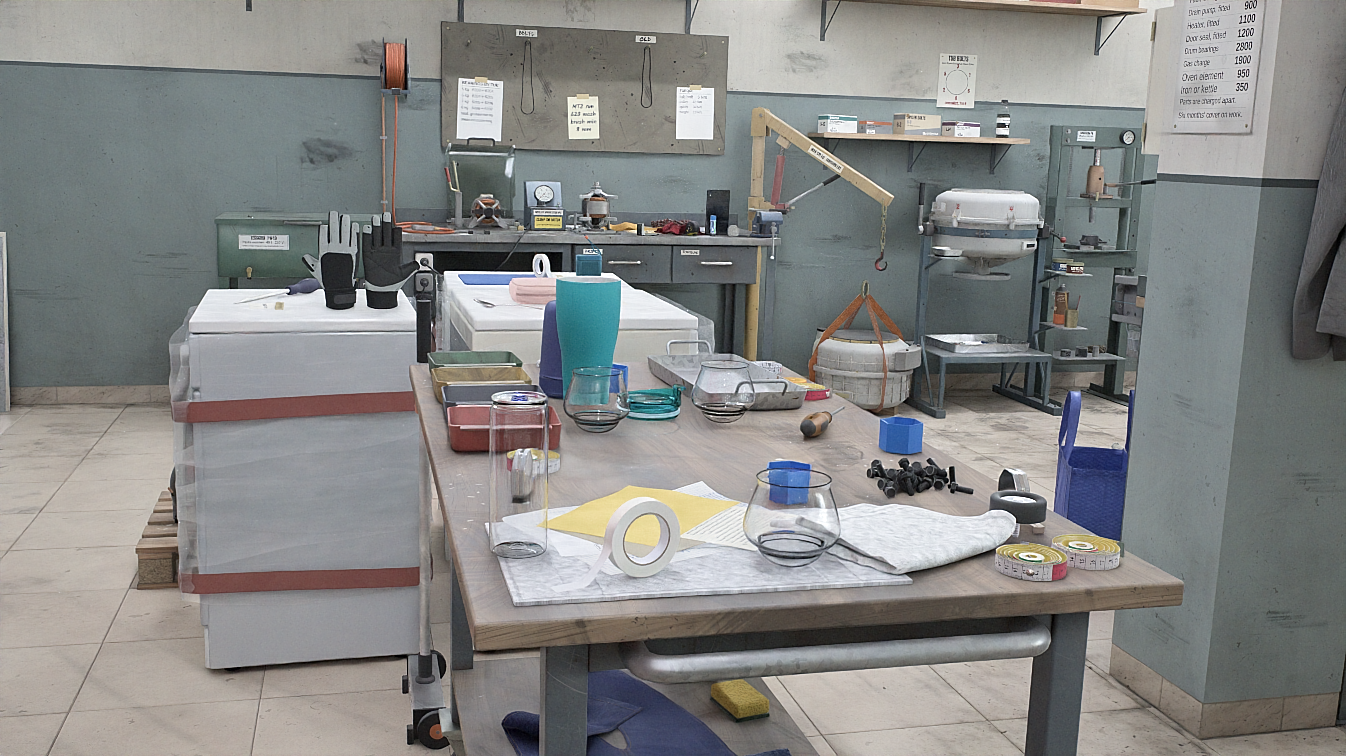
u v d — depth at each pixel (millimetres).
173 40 5760
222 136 5882
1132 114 6960
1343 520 2849
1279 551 2823
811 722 2899
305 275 5469
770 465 1535
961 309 6928
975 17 6644
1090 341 7153
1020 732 2872
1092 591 1248
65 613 3397
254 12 5819
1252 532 2796
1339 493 2833
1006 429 6021
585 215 5770
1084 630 1313
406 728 2799
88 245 5831
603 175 6333
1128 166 6662
